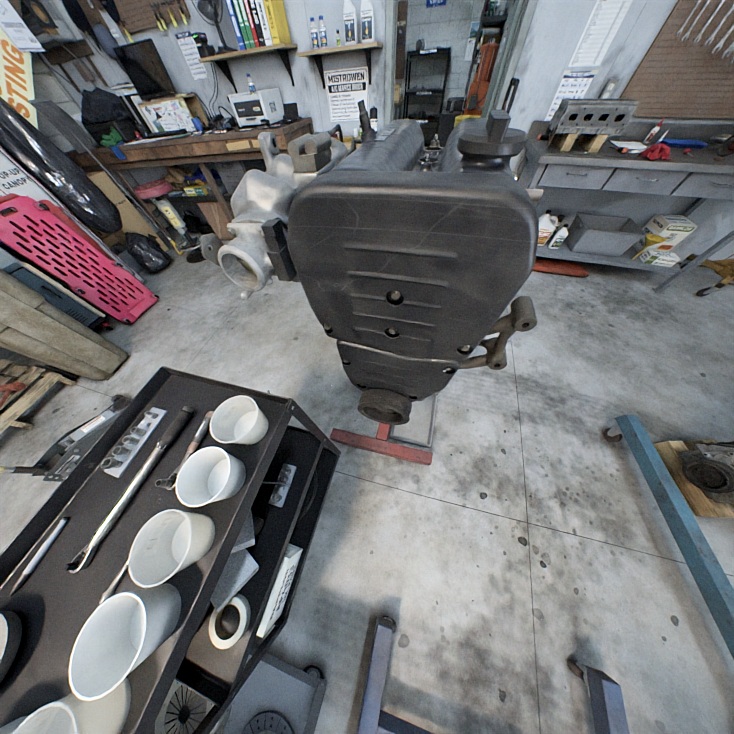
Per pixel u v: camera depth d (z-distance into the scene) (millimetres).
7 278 1091
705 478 844
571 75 1352
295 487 733
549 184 1462
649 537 932
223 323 1920
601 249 1809
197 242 2920
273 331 1816
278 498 680
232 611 563
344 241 228
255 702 668
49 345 1290
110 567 362
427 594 892
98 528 379
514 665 759
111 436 482
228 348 1747
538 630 805
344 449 1259
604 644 767
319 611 881
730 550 880
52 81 2007
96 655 270
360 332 362
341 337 388
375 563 964
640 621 791
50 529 399
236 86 1817
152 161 2057
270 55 1616
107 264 1790
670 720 657
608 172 1324
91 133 2011
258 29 1406
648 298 1797
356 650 811
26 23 1599
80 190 1759
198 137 1762
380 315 314
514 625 818
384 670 674
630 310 1728
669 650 742
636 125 1434
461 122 378
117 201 2254
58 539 389
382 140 293
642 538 932
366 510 1085
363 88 1660
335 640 829
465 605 864
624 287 1892
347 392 1459
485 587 890
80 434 1256
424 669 771
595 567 893
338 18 1397
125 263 2213
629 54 1226
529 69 1380
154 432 504
